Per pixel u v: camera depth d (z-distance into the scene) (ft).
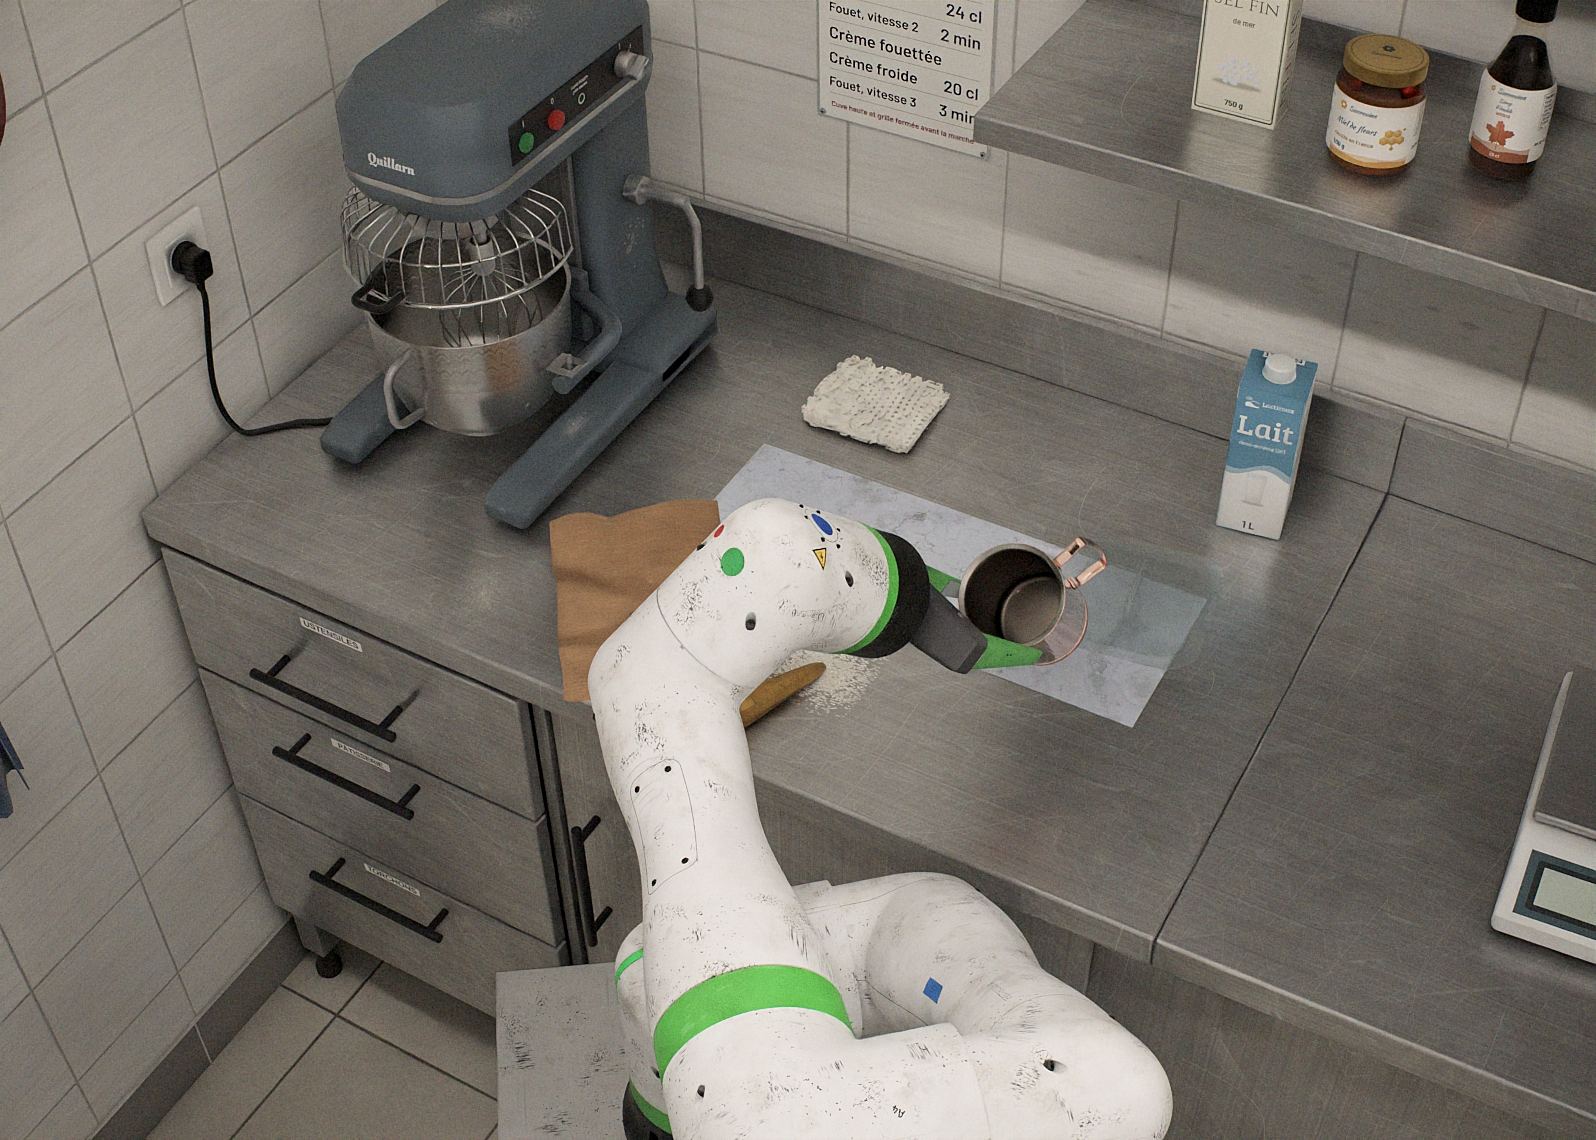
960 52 6.956
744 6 7.316
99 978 7.964
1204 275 7.028
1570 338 6.416
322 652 7.107
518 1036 5.804
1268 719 6.321
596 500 7.153
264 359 7.618
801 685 6.413
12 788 7.126
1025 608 6.005
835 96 7.360
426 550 6.978
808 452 7.325
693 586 4.684
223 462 7.357
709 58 7.556
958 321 7.643
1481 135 5.556
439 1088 8.778
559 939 7.591
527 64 6.379
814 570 4.611
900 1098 3.732
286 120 7.245
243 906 8.745
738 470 7.258
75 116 6.303
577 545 6.938
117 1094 8.332
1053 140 5.811
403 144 6.262
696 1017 3.933
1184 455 7.276
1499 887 5.802
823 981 4.040
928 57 7.039
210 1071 8.847
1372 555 6.867
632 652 4.759
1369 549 6.890
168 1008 8.475
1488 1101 5.393
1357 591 6.737
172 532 7.136
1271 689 6.413
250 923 8.840
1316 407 7.031
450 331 7.435
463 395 6.865
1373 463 7.052
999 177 7.221
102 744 7.512
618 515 7.070
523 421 7.491
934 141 7.260
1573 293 5.239
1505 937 5.668
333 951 9.185
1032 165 7.113
